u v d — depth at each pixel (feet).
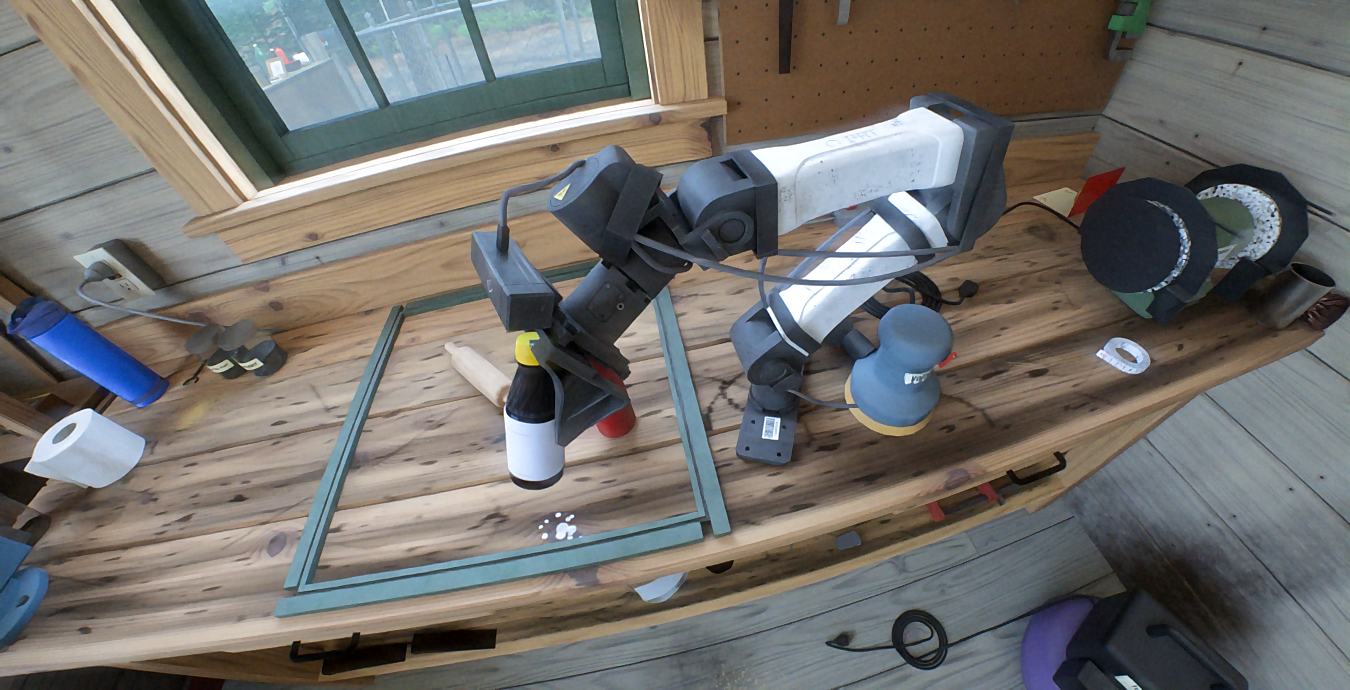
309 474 1.747
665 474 1.680
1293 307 1.771
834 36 2.126
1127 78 2.643
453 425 1.911
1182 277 1.665
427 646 2.904
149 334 2.249
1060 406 1.716
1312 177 1.802
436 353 2.261
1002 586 3.578
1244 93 2.008
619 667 3.421
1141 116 2.624
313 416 1.995
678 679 3.333
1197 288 1.610
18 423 1.772
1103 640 2.335
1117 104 2.767
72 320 1.764
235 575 1.418
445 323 2.435
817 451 1.696
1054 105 2.694
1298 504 2.074
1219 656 2.116
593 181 0.920
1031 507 3.956
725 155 1.141
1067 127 2.942
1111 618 2.449
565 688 3.312
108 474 1.709
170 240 2.022
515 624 3.113
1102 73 2.571
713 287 2.465
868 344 1.835
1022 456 1.584
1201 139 2.294
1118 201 1.839
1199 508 2.686
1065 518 3.926
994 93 2.545
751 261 2.610
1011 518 4.011
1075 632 2.745
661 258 1.113
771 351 1.473
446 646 2.930
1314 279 1.757
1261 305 1.901
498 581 1.384
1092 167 3.100
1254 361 1.755
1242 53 1.961
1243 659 2.415
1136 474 3.183
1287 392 2.085
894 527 3.458
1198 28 2.135
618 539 1.483
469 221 2.490
